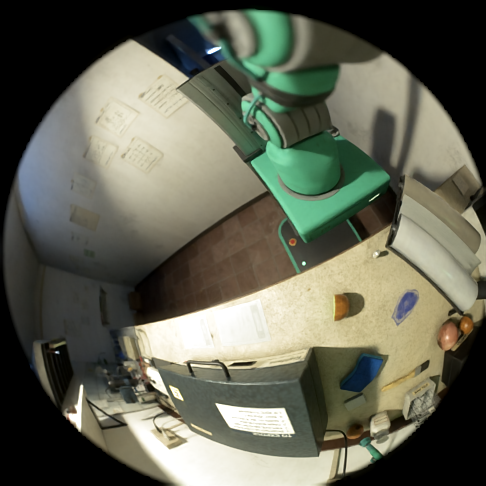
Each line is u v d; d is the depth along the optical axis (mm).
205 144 832
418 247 131
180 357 462
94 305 1564
